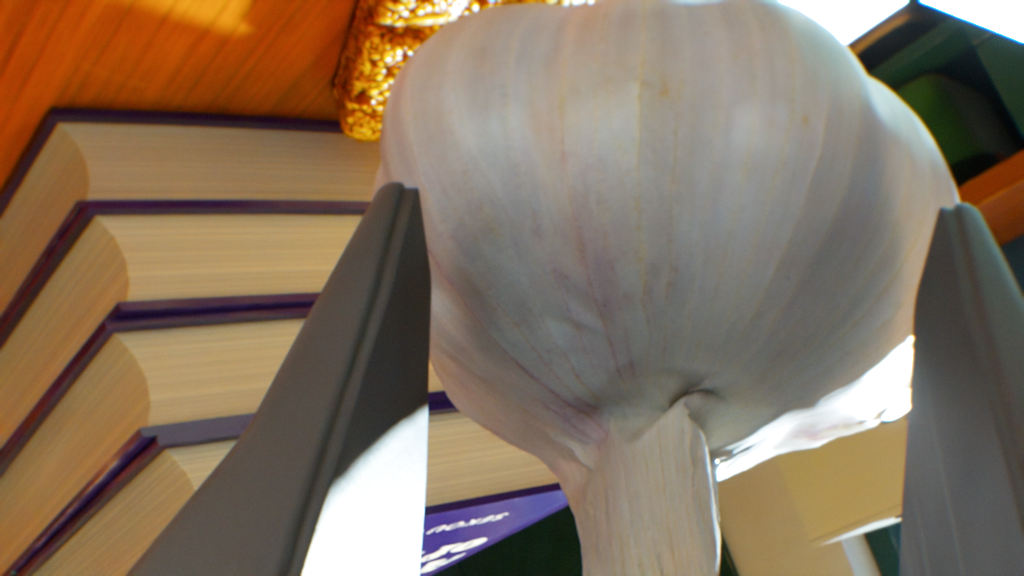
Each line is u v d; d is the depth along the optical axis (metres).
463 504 0.306
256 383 0.282
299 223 0.303
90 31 0.246
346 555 0.083
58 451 0.305
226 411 0.275
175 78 0.277
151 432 0.258
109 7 0.240
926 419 0.093
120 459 0.267
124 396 0.273
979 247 0.085
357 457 0.083
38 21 0.236
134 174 0.281
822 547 2.457
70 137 0.274
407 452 0.098
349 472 0.081
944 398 0.088
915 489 0.097
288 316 0.292
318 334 0.084
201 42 0.266
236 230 0.290
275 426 0.079
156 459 0.266
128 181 0.279
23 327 0.306
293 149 0.315
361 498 0.085
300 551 0.074
